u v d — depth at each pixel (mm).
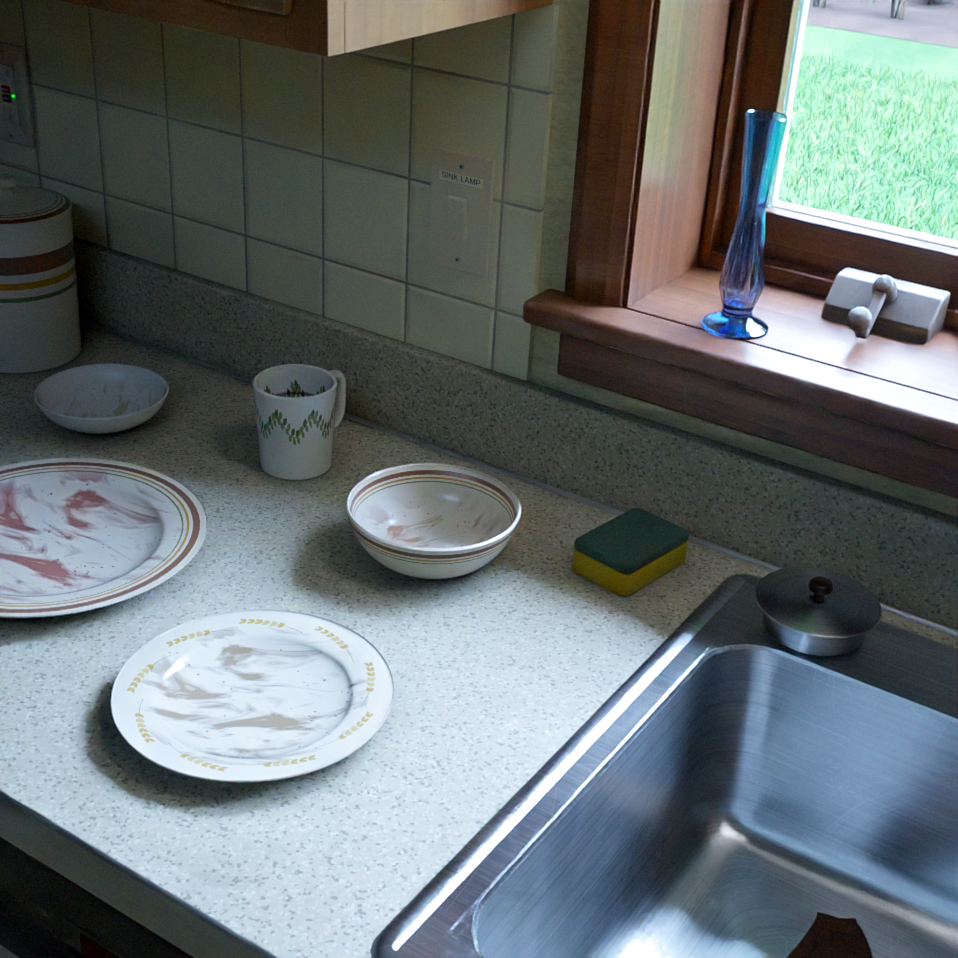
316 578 1221
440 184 1332
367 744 1028
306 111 1396
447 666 1118
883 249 1306
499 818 961
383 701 1044
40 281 1516
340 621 1166
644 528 1265
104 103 1551
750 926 1132
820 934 1124
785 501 1243
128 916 939
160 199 1559
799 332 1250
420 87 1309
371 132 1360
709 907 1147
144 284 1608
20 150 1659
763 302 1311
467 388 1398
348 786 987
